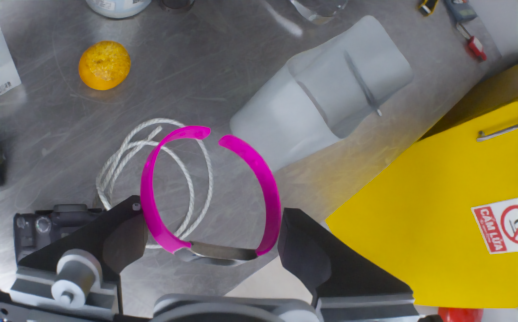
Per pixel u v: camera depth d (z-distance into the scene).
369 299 0.136
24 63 0.479
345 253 0.168
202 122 0.556
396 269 1.237
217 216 0.533
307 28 0.666
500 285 0.855
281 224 0.210
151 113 0.532
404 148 0.684
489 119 0.703
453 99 0.777
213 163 0.548
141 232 0.185
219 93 0.576
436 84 0.765
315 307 0.138
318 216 0.587
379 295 0.139
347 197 0.614
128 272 0.473
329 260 0.162
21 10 0.491
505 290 0.844
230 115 0.574
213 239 0.523
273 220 0.224
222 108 0.572
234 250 0.191
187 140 0.542
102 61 0.487
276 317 0.106
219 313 0.099
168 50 0.563
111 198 0.482
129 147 0.504
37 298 0.114
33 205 0.447
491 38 0.931
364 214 1.246
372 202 1.182
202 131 0.216
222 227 0.532
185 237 0.510
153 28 0.562
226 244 0.528
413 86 0.733
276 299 0.114
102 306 0.118
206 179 0.539
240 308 0.103
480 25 0.922
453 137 0.811
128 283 0.469
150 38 0.557
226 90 0.581
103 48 0.490
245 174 0.561
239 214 0.544
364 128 0.658
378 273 0.153
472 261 0.918
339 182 0.615
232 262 0.195
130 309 0.462
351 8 0.722
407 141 0.691
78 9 0.525
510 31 0.924
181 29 0.578
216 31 0.599
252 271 0.532
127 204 0.189
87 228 0.160
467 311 1.259
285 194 0.576
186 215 0.515
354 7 0.726
